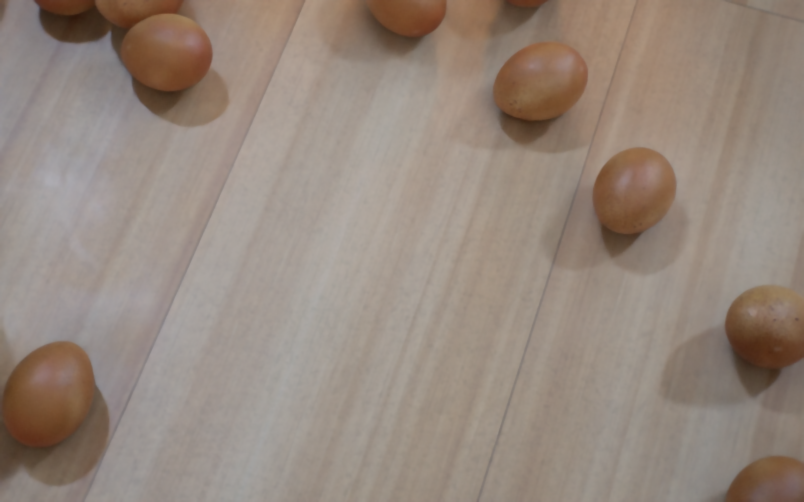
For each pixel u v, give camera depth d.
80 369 0.772
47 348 0.774
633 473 0.790
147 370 0.810
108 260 0.839
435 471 0.788
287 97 0.889
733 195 0.866
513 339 0.823
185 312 0.826
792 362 0.794
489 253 0.846
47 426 0.760
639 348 0.822
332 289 0.834
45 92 0.887
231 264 0.839
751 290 0.794
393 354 0.817
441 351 0.818
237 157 0.870
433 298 0.833
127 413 0.799
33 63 0.895
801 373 0.818
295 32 0.910
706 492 0.786
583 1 0.925
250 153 0.871
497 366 0.815
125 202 0.855
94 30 0.907
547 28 0.915
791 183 0.870
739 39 0.914
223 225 0.850
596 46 0.910
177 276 0.835
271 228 0.850
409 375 0.812
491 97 0.892
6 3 0.914
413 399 0.806
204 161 0.868
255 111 0.884
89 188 0.859
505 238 0.850
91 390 0.777
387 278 0.837
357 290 0.834
